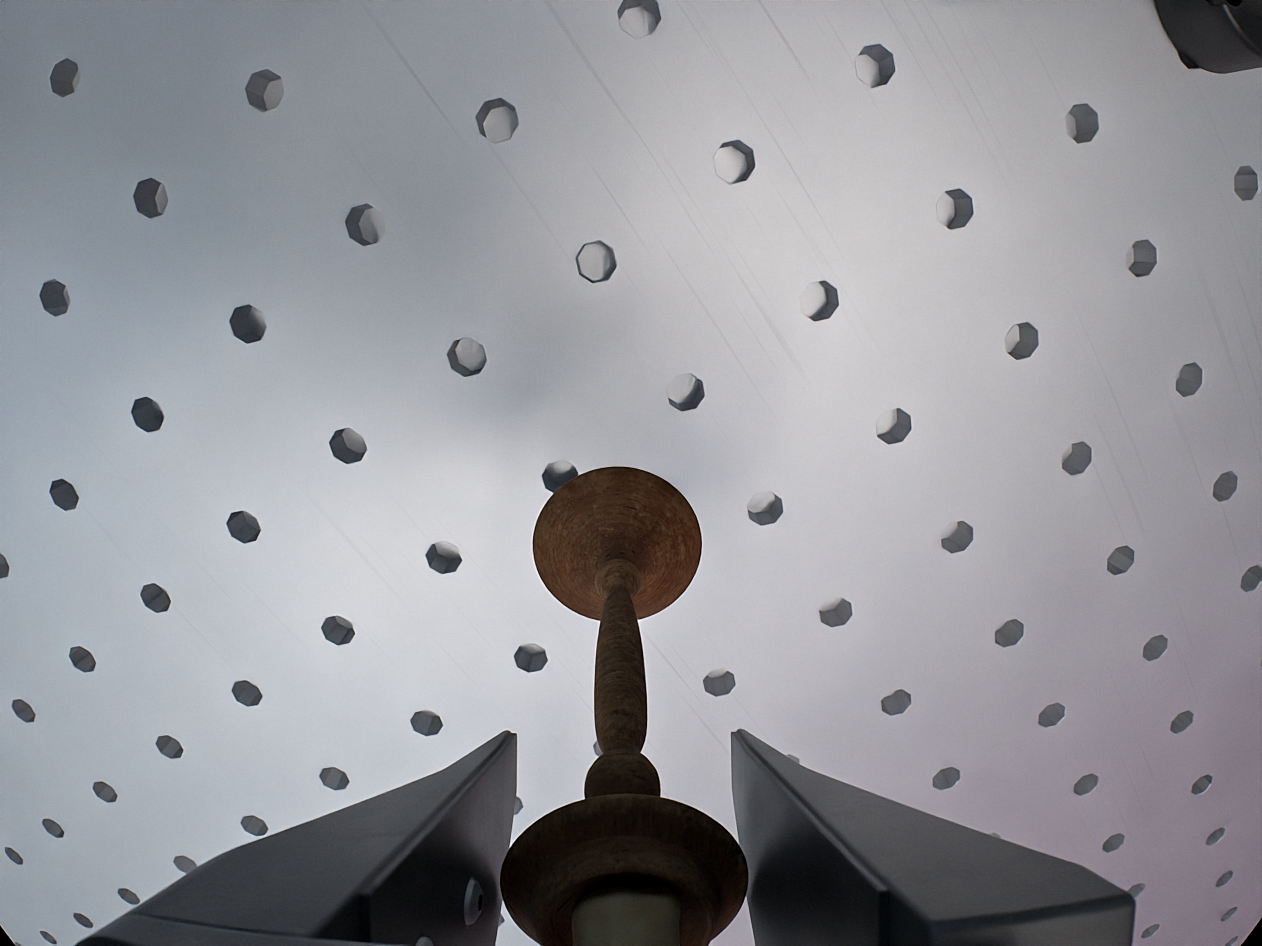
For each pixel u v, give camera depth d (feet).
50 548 0.753
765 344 0.702
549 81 0.623
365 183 0.646
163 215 0.647
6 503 0.735
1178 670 0.845
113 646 0.795
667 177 0.652
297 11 0.595
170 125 0.621
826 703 0.838
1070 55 0.620
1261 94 0.625
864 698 0.837
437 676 0.813
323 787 0.863
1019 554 0.783
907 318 0.697
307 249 0.663
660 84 0.626
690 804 0.881
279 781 0.859
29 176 0.627
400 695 0.820
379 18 0.601
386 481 0.737
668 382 0.712
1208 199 0.662
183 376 0.697
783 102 0.633
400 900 0.216
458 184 0.649
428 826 0.252
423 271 0.673
